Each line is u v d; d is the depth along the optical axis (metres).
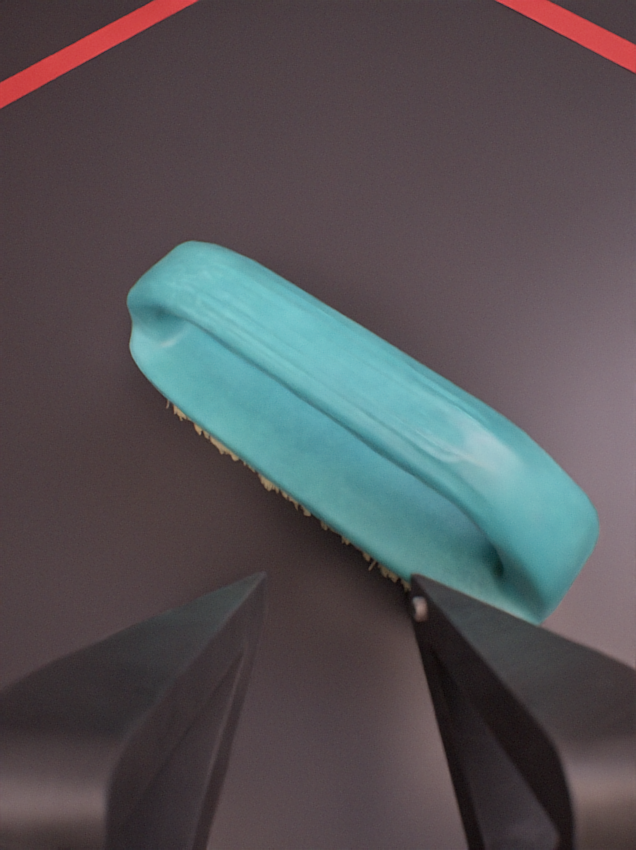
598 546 0.208
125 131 0.309
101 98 0.321
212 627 0.104
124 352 0.251
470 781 0.102
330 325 0.158
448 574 0.165
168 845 0.094
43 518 0.222
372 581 0.206
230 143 0.301
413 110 0.305
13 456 0.233
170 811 0.098
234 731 0.118
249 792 0.181
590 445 0.224
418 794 0.179
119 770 0.067
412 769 0.182
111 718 0.072
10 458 0.233
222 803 0.180
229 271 0.166
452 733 0.109
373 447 0.150
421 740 0.185
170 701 0.082
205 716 0.112
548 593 0.147
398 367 0.151
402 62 0.322
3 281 0.270
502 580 0.159
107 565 0.213
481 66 0.318
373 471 0.179
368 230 0.273
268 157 0.296
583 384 0.235
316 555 0.211
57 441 0.235
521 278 0.258
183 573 0.211
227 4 0.352
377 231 0.272
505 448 0.142
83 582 0.211
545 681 0.082
